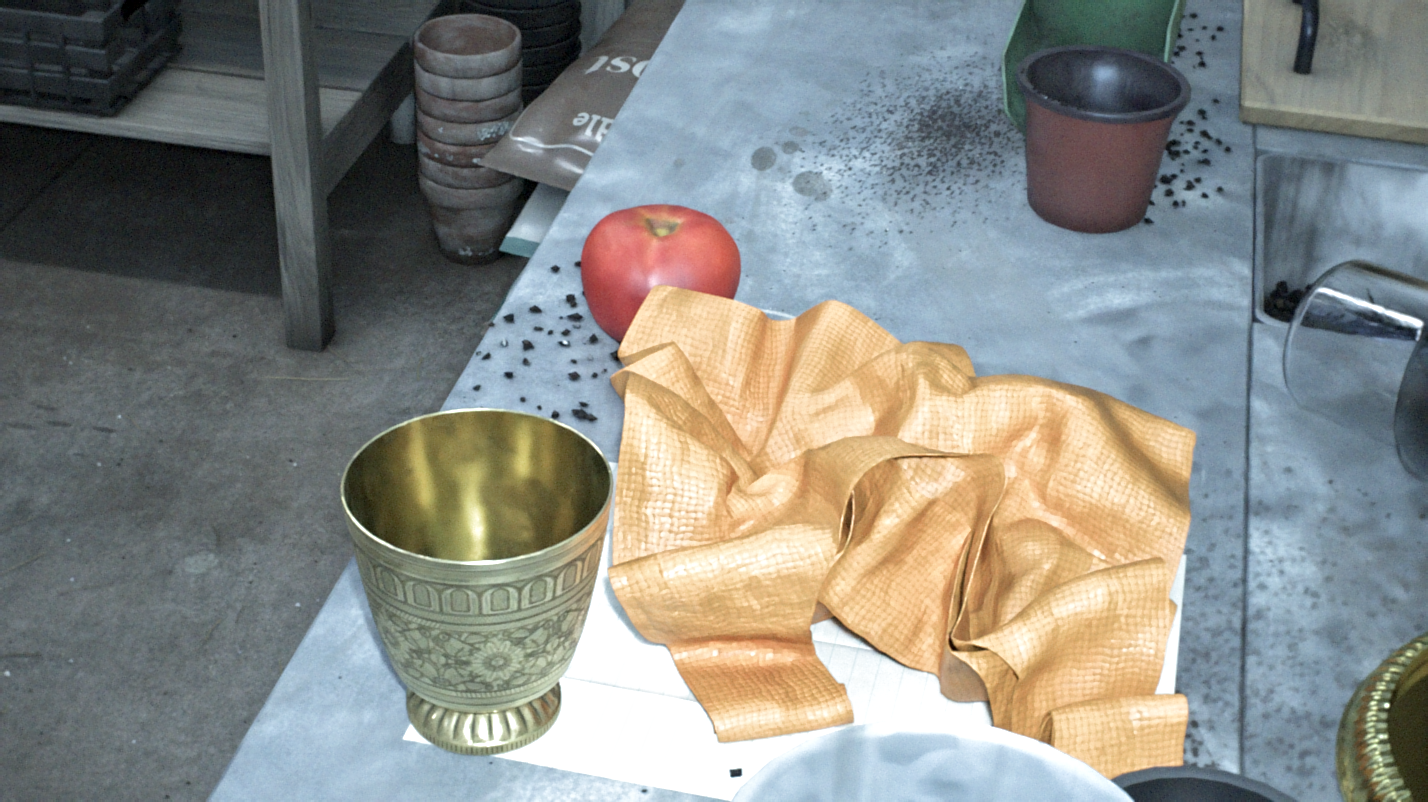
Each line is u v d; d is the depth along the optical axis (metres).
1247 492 0.833
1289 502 0.826
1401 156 1.081
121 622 2.096
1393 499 0.830
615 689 0.720
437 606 0.642
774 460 0.801
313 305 2.486
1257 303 0.954
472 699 0.671
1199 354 0.914
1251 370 0.907
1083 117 0.957
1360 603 0.775
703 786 0.683
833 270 0.963
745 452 0.826
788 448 0.799
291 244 2.448
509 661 0.660
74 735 1.960
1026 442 0.778
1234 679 0.737
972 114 1.103
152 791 1.903
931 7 1.218
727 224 0.995
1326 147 1.086
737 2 1.214
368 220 2.788
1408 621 0.767
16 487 2.276
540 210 2.443
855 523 0.706
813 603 0.693
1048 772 0.529
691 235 0.870
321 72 2.572
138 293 2.617
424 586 0.638
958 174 1.046
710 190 1.023
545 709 0.699
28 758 1.932
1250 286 0.967
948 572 0.709
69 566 2.167
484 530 0.715
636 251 0.864
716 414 0.808
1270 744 0.709
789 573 0.682
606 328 0.881
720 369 0.834
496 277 2.677
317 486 2.296
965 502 0.710
